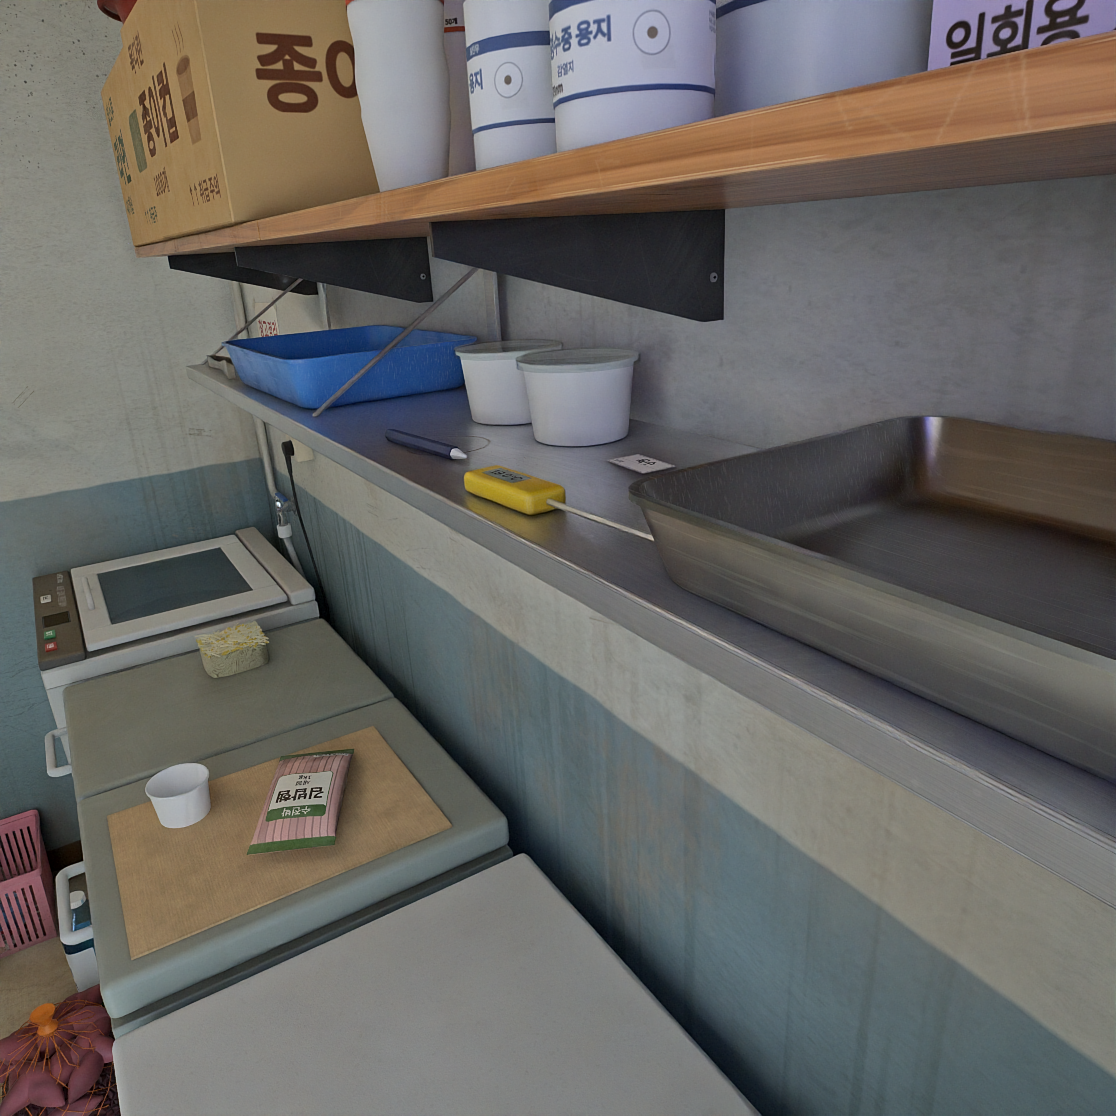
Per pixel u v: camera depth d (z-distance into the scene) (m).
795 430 0.669
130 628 1.827
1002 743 0.279
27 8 1.914
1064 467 0.458
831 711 0.313
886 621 0.299
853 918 0.742
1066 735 0.256
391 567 1.640
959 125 0.204
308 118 0.835
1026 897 0.585
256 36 0.791
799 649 0.349
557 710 1.156
